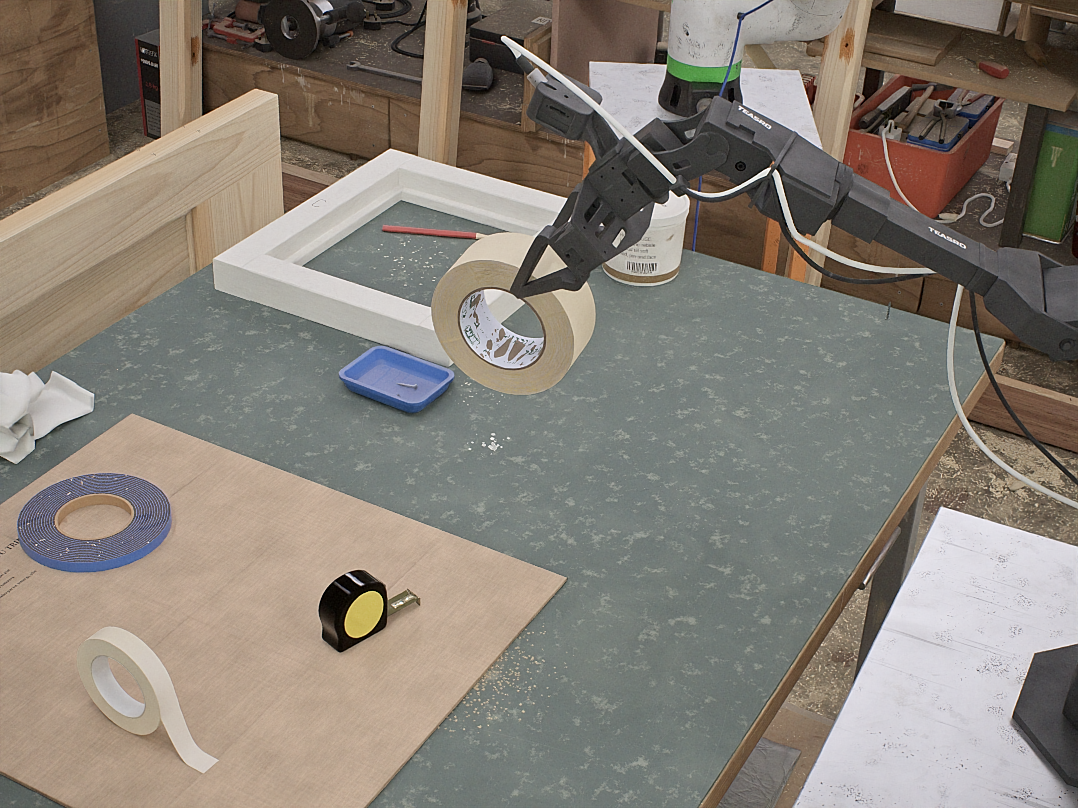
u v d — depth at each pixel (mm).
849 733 1449
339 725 1464
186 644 1545
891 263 3806
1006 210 3618
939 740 1446
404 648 1552
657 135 1263
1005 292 1244
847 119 3420
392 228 2264
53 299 2301
